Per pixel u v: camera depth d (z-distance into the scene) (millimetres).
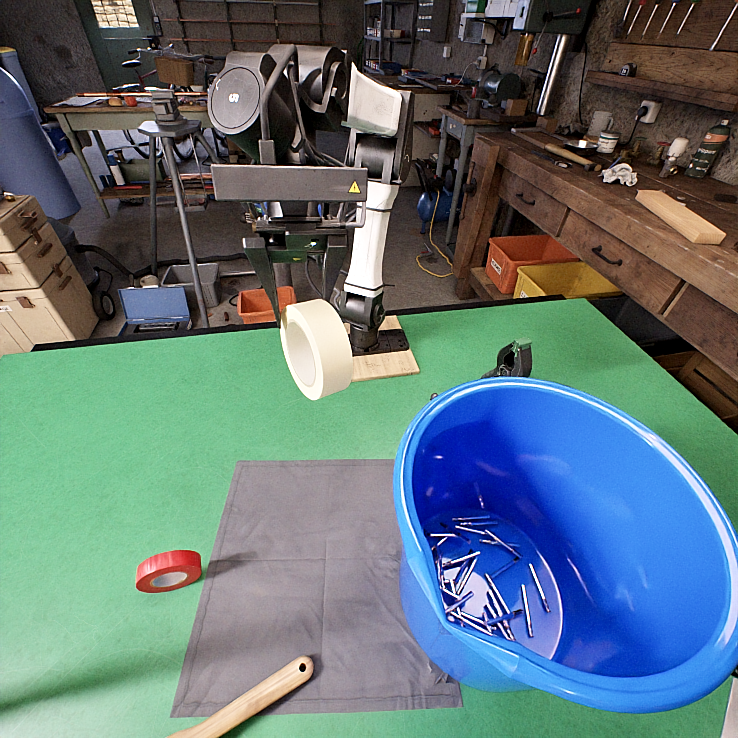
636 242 1091
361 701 403
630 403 736
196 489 581
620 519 386
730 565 266
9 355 794
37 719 386
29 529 529
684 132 1524
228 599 471
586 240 1291
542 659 223
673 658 245
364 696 406
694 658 227
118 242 2825
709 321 930
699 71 1390
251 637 443
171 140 1624
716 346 921
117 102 2623
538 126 1908
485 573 491
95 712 391
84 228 2995
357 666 425
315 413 698
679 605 291
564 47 1911
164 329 2019
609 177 1329
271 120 310
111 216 3183
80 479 588
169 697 402
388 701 404
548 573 497
